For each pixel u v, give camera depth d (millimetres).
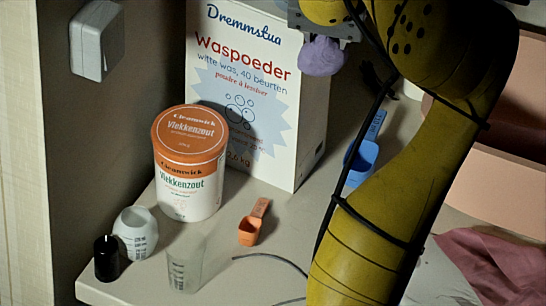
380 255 1418
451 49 1370
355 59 2460
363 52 2473
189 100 2243
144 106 2199
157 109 2247
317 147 2259
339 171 2267
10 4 1835
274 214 2199
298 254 2142
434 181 1423
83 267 2166
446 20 1364
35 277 2099
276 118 2168
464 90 1402
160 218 2188
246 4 2086
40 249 2061
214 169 2134
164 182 2151
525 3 1504
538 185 2098
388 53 1425
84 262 2164
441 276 2101
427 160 1429
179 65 2275
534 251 2125
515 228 2167
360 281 1423
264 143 2207
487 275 2103
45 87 1898
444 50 1368
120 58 1965
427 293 2084
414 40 1381
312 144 2235
